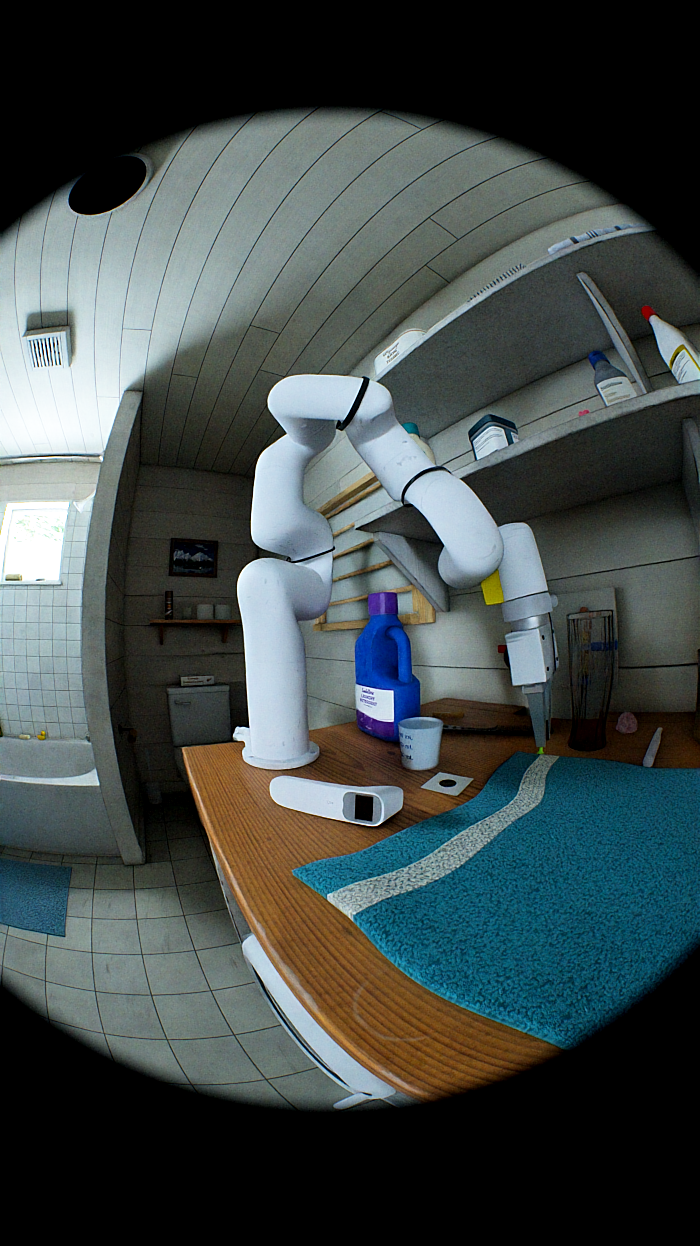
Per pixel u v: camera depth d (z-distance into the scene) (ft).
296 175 0.742
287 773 1.321
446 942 0.332
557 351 1.376
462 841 0.685
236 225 1.365
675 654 1.087
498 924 0.343
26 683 4.390
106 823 3.218
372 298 2.671
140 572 6.097
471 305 1.218
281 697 1.445
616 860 0.358
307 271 2.216
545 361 1.526
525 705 2.084
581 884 0.350
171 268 1.750
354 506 4.035
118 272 1.471
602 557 1.571
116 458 3.683
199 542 6.824
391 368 1.939
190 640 6.588
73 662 5.094
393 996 0.224
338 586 4.358
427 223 1.358
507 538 1.241
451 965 0.266
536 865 0.488
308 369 4.090
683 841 0.239
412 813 0.914
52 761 4.300
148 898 2.493
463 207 0.983
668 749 0.721
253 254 1.853
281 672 1.456
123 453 3.742
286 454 1.554
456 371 1.887
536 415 1.868
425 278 2.234
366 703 1.875
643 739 0.924
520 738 1.445
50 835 2.597
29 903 1.231
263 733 1.432
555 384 1.642
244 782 1.206
